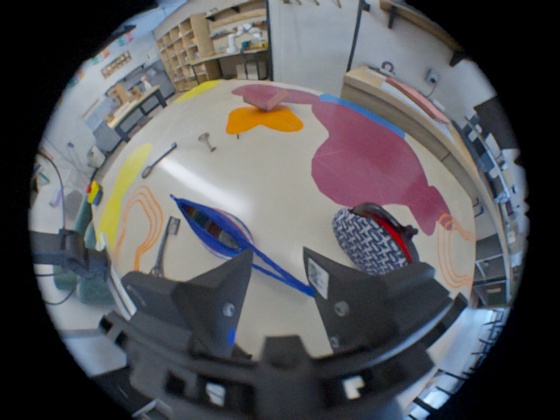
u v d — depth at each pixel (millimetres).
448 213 205
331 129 283
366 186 229
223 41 990
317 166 244
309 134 275
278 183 233
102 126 952
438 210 209
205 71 1464
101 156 1355
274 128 284
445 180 242
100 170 1485
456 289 135
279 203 221
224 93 385
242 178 239
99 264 131
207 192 232
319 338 151
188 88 2002
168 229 204
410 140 291
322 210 216
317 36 406
